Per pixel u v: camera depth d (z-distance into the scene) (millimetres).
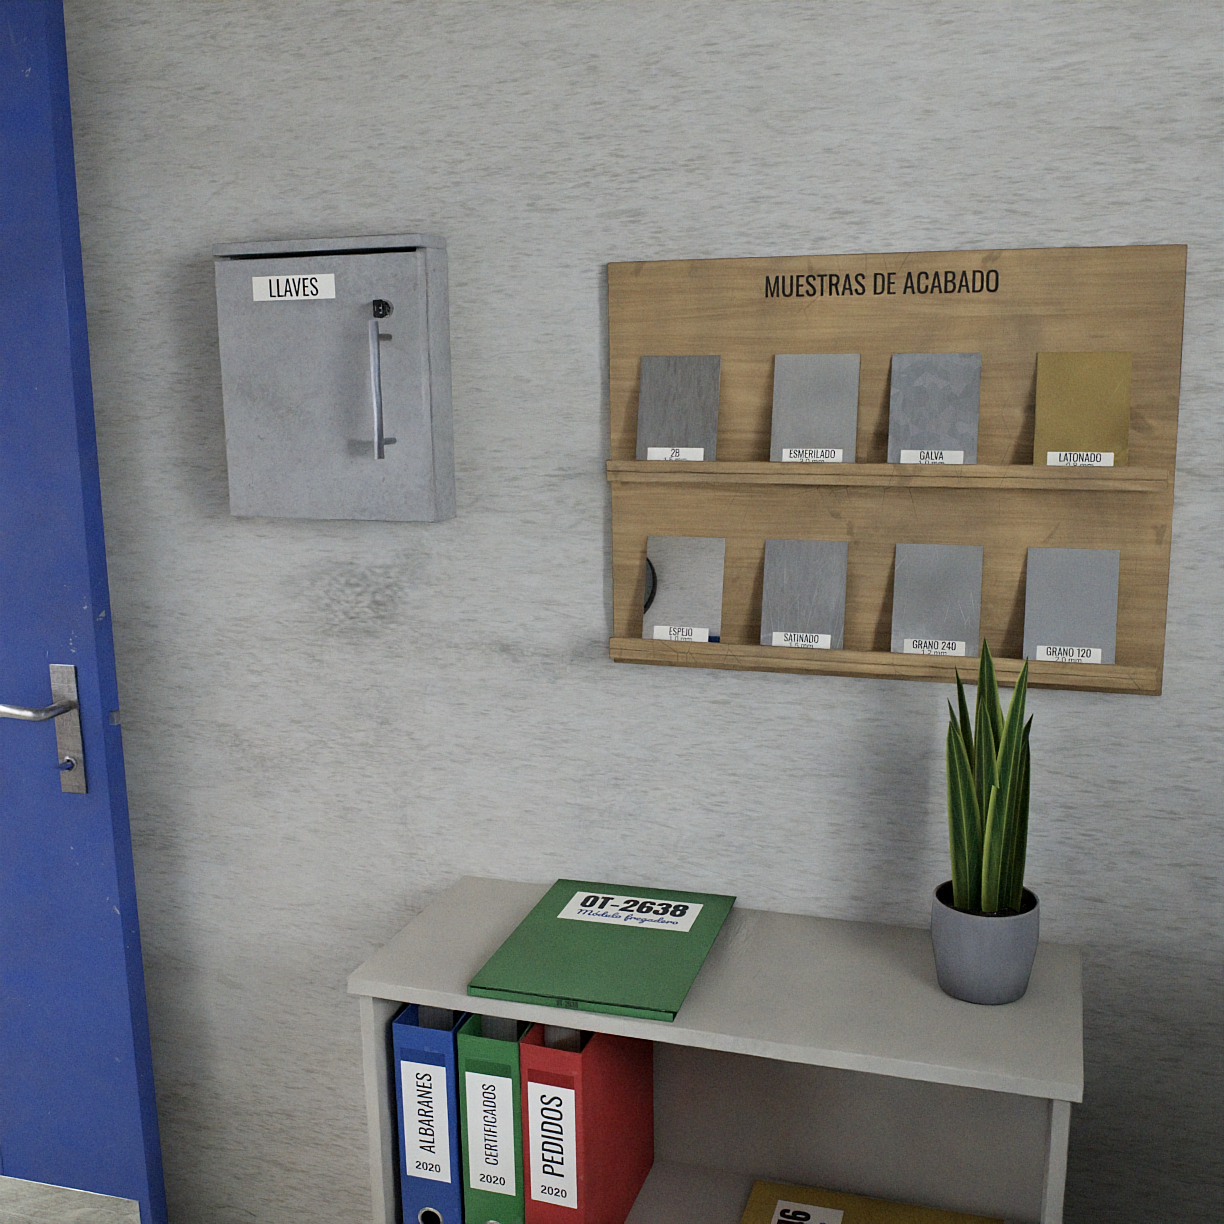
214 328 1842
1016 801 1467
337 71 1716
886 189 1527
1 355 1832
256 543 1883
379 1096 1597
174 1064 2108
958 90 1483
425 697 1840
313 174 1753
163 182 1827
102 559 1886
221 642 1932
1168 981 1585
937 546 1565
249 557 1891
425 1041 1572
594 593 1732
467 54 1656
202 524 1906
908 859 1662
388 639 1842
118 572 1969
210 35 1764
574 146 1634
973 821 1463
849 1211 1693
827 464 1544
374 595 1837
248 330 1735
